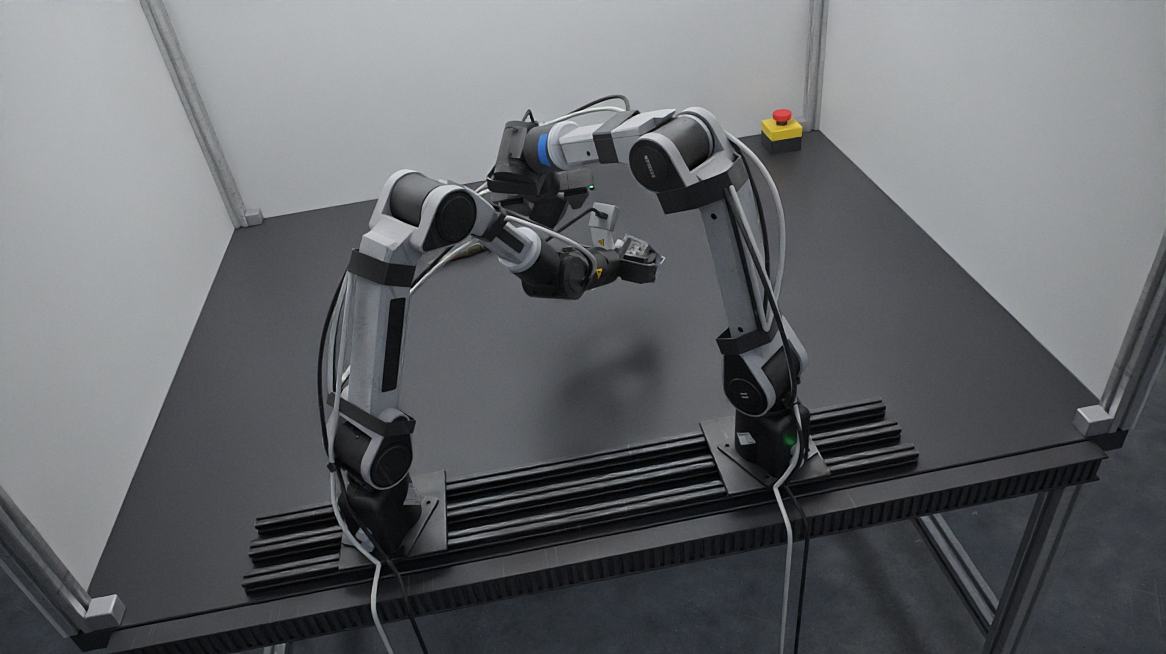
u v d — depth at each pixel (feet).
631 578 5.704
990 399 3.488
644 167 2.711
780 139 5.570
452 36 5.194
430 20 5.115
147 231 4.291
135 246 4.125
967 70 3.932
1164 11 2.733
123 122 4.235
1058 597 5.213
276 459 3.689
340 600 3.036
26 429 2.999
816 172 5.354
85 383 3.447
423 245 2.653
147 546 3.347
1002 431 3.332
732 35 5.469
